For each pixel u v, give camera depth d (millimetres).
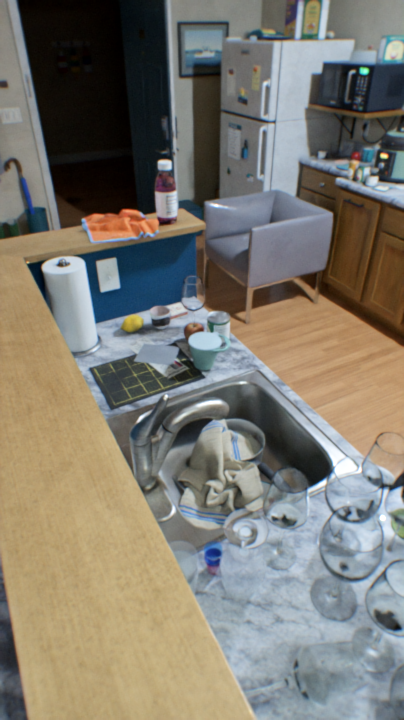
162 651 498
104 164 7451
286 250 3166
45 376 896
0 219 4205
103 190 6239
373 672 748
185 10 4016
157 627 518
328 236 3281
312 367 2943
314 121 3665
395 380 2828
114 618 526
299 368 2935
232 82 3753
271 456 1340
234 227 3532
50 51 6648
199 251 4497
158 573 569
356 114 3133
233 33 4301
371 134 3601
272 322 3398
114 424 1220
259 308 3570
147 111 3895
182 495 1238
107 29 6831
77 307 1389
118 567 576
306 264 3327
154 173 4137
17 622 523
